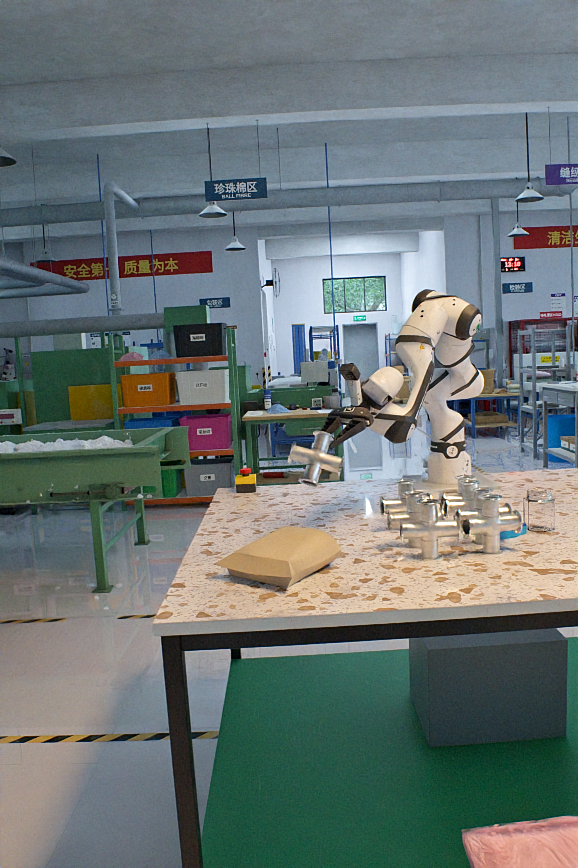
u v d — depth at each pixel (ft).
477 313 6.657
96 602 12.846
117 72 20.691
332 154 29.674
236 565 4.835
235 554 4.916
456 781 5.749
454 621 4.202
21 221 27.150
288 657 8.381
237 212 38.606
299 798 5.646
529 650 6.195
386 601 4.301
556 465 24.448
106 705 8.902
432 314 6.489
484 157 29.616
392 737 6.492
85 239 43.828
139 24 17.717
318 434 5.645
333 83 20.912
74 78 20.898
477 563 4.946
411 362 6.473
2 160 18.014
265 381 44.738
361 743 6.421
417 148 29.605
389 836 5.121
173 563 15.116
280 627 4.151
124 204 26.959
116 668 9.997
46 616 12.220
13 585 14.059
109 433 16.578
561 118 27.068
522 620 4.210
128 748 7.862
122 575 14.425
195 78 20.934
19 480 13.340
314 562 4.843
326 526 6.243
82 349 22.514
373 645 10.368
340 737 6.545
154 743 7.949
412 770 5.947
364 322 64.021
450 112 21.648
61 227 38.789
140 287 44.145
